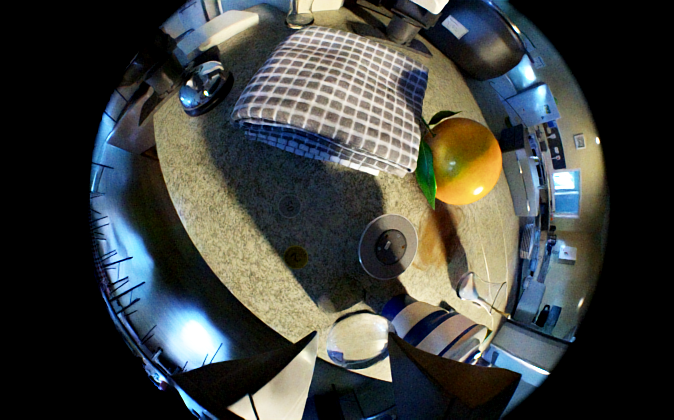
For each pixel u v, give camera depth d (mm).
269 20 125
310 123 91
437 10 66
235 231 134
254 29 120
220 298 814
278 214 147
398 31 157
